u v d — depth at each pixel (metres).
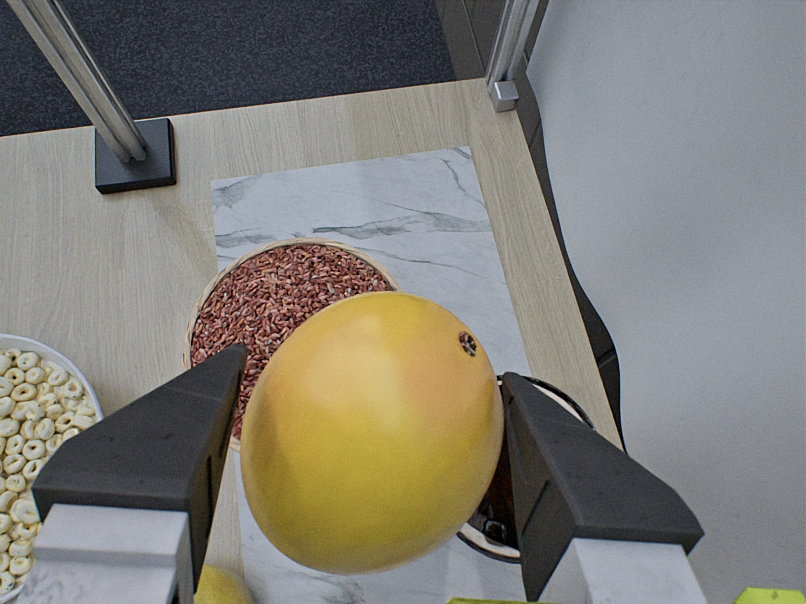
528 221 0.475
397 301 0.160
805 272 0.244
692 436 0.328
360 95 0.513
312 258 0.379
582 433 0.141
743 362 0.281
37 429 0.346
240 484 0.390
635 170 0.348
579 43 0.416
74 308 0.431
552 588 0.119
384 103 0.511
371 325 0.152
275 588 0.369
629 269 0.387
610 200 0.384
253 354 0.335
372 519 0.149
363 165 0.485
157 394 0.129
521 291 0.453
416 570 0.376
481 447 0.155
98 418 0.344
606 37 0.368
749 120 0.257
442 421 0.146
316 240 0.389
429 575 0.376
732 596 0.339
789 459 0.259
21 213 0.457
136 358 0.420
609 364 0.862
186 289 0.441
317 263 0.376
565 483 0.120
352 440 0.143
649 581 0.107
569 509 0.115
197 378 0.138
